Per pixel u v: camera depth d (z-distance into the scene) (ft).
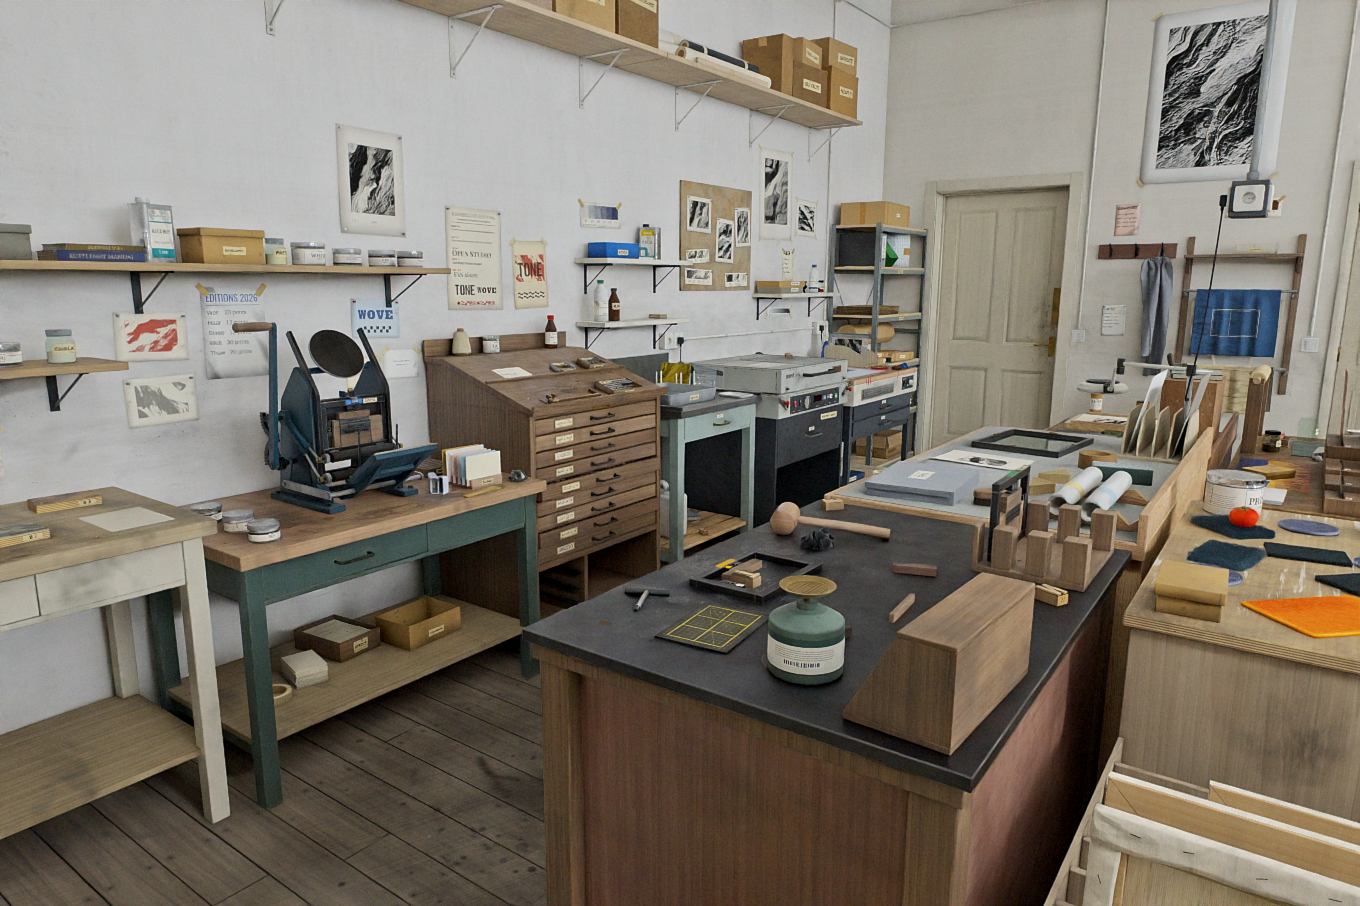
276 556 7.718
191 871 7.228
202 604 7.546
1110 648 6.702
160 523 7.301
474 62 11.659
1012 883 4.771
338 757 8.958
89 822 7.868
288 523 8.505
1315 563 5.996
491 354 11.935
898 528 6.794
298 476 9.213
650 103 14.710
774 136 18.053
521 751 9.089
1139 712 5.137
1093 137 19.639
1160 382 10.010
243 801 8.195
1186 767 5.031
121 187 8.432
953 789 3.478
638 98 14.446
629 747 4.702
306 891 6.996
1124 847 3.343
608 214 14.161
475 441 11.156
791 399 14.995
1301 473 10.965
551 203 13.107
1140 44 18.843
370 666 9.567
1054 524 6.929
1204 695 4.920
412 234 11.176
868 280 22.617
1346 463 10.229
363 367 9.588
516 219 12.578
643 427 12.379
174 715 9.095
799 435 15.545
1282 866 3.076
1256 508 7.090
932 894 3.633
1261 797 4.057
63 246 7.477
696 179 16.017
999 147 20.842
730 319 17.487
